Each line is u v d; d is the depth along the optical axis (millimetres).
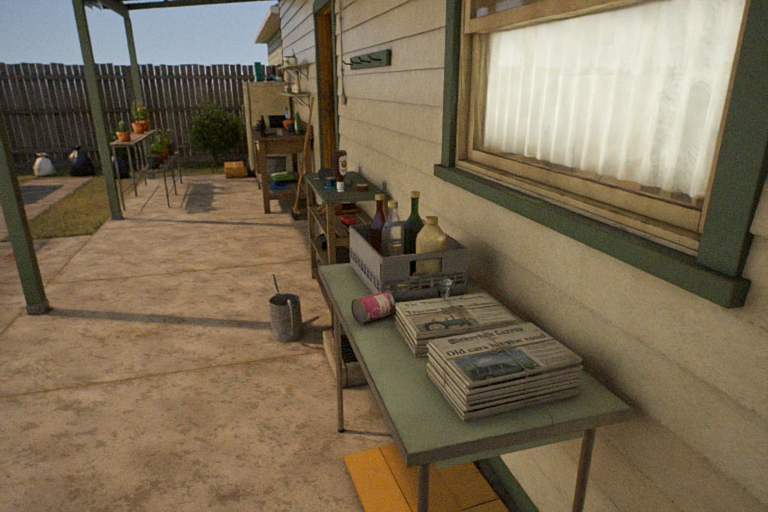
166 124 9258
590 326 1293
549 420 1060
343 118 4026
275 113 7229
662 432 1094
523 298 1591
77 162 8105
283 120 6695
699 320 974
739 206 855
